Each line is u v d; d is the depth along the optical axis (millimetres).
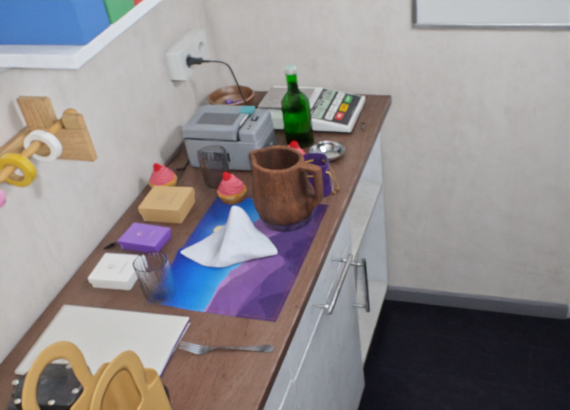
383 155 2243
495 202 2244
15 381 1160
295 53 2093
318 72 2113
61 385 1142
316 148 1866
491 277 2449
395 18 1942
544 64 1914
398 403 2255
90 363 1330
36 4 1003
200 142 1804
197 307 1434
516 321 2485
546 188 2162
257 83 2195
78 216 1576
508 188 2198
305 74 2129
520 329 2454
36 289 1462
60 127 1326
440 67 1999
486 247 2370
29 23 1027
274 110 1983
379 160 2224
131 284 1505
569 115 1989
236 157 1804
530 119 2029
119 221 1709
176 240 1624
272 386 1282
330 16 1989
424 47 1974
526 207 2225
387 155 2239
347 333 1907
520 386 2259
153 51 1815
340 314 1807
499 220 2285
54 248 1505
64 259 1542
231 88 2129
